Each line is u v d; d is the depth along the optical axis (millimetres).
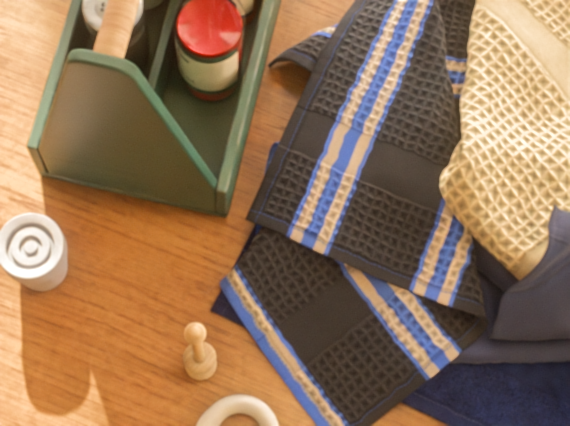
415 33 783
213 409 724
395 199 760
